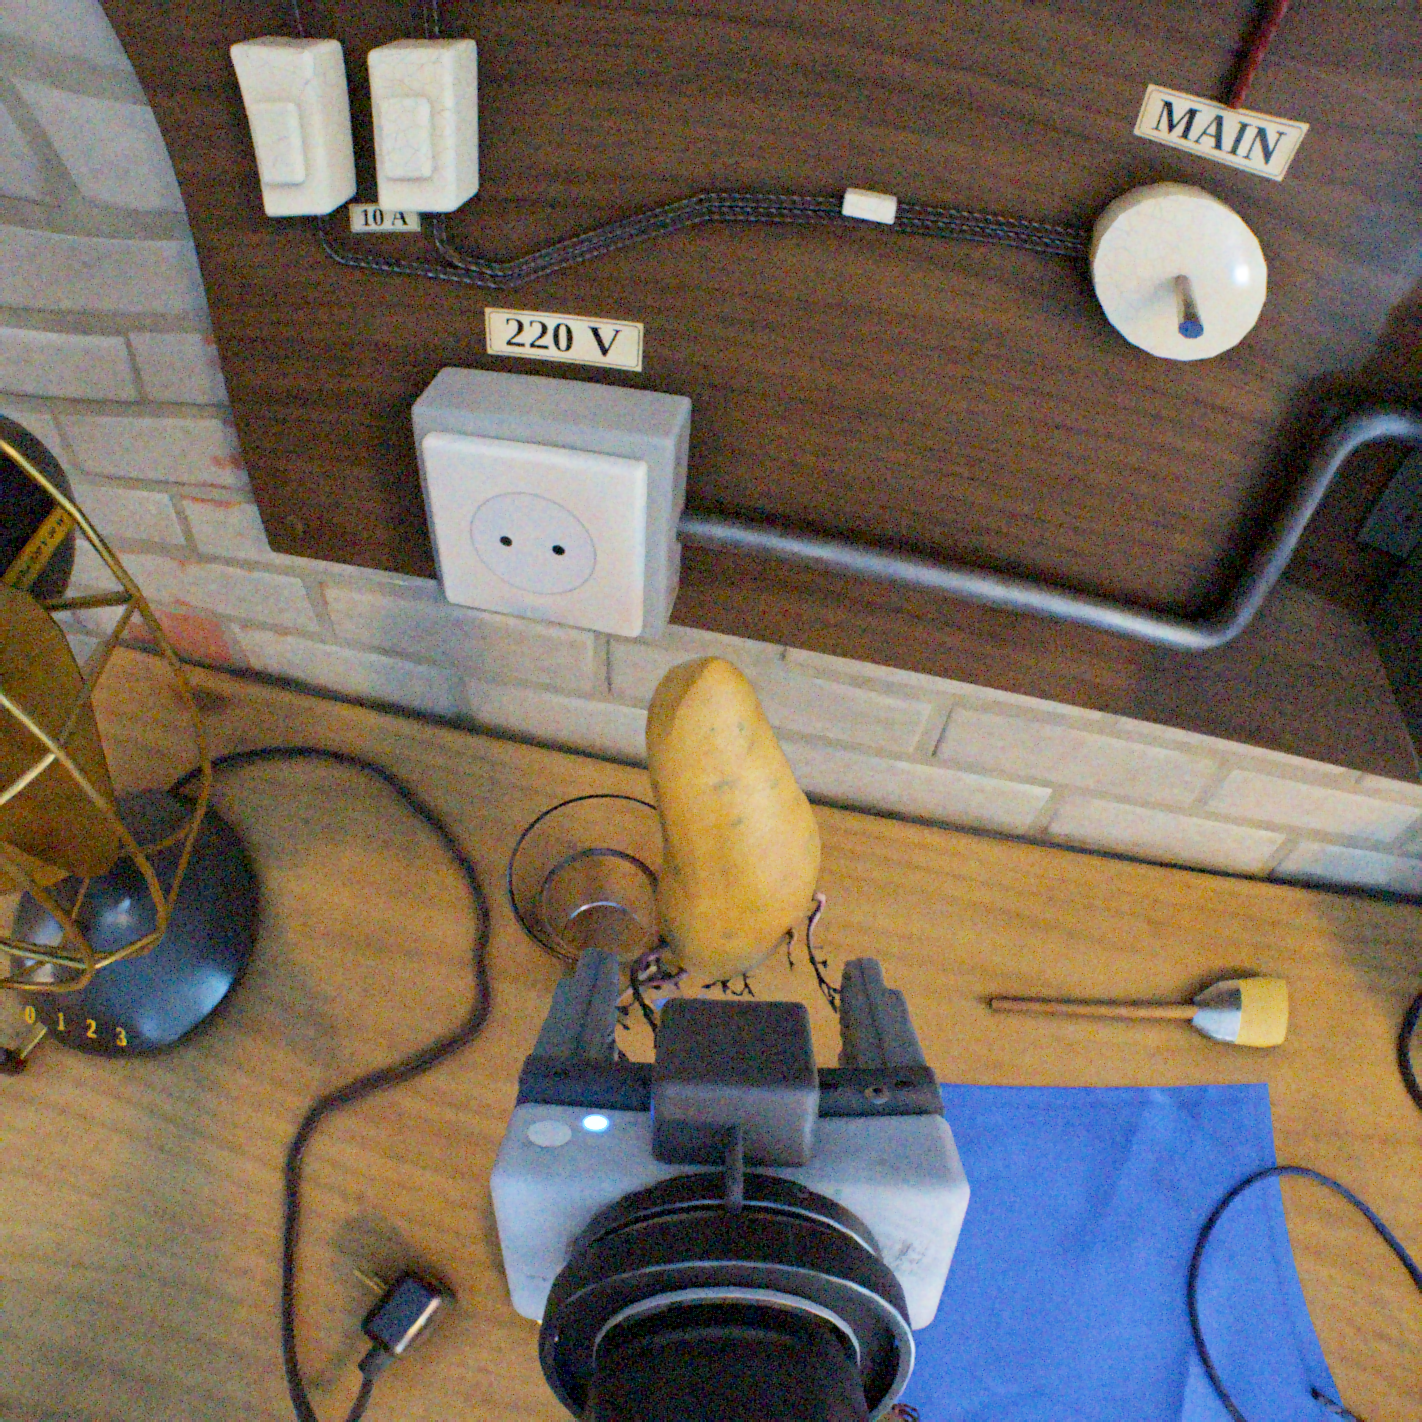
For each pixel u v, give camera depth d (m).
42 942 0.376
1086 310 0.264
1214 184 0.216
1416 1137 0.407
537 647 0.495
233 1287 0.322
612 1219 0.148
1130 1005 0.452
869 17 0.203
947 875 0.509
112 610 0.555
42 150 0.298
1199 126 0.204
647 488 0.319
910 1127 0.176
